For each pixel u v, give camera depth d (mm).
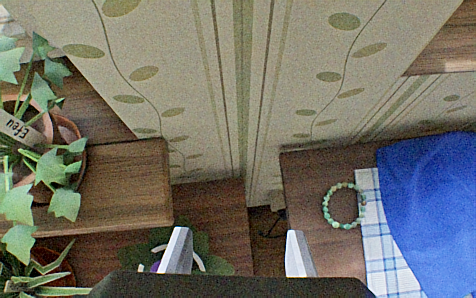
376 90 382
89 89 464
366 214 506
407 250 491
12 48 318
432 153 493
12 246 314
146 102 350
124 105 351
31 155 336
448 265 483
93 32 234
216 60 290
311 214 512
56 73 334
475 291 467
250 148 545
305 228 508
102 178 436
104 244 647
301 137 520
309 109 417
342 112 438
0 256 548
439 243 491
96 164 440
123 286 132
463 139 510
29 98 309
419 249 491
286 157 532
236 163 624
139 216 425
